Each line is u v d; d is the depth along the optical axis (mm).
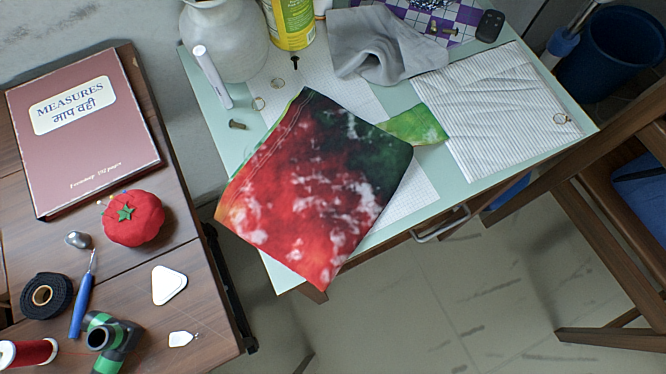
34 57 500
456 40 557
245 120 517
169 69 623
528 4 990
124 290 396
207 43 443
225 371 1047
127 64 507
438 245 1168
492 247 1163
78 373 368
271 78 542
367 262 1153
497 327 1077
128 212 371
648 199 689
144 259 408
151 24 538
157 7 520
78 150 443
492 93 526
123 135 450
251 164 486
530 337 1066
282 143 498
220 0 409
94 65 490
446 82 533
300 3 484
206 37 440
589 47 1158
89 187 425
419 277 1133
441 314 1093
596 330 907
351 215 451
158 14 529
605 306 1094
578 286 1116
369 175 474
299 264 424
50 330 383
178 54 564
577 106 516
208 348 374
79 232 404
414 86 532
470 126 507
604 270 1132
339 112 500
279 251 435
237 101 529
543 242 1166
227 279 1077
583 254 1150
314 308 1105
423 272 1139
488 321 1084
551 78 534
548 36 1233
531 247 1161
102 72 485
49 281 390
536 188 859
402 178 480
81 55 529
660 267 696
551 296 1106
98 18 495
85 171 433
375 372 1040
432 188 474
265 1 482
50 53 505
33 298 383
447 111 516
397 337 1072
